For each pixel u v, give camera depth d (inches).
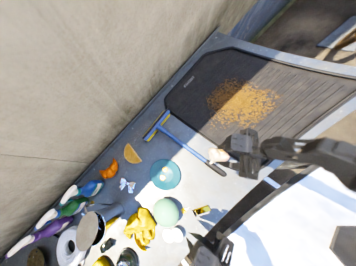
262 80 27.53
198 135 28.53
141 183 29.58
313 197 23.16
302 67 26.16
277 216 23.56
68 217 31.19
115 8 14.74
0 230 26.78
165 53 25.08
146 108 32.80
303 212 23.04
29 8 11.00
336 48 47.81
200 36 29.76
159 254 25.71
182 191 26.92
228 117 27.56
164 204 23.63
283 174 47.52
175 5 19.99
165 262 25.20
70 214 28.02
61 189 31.68
